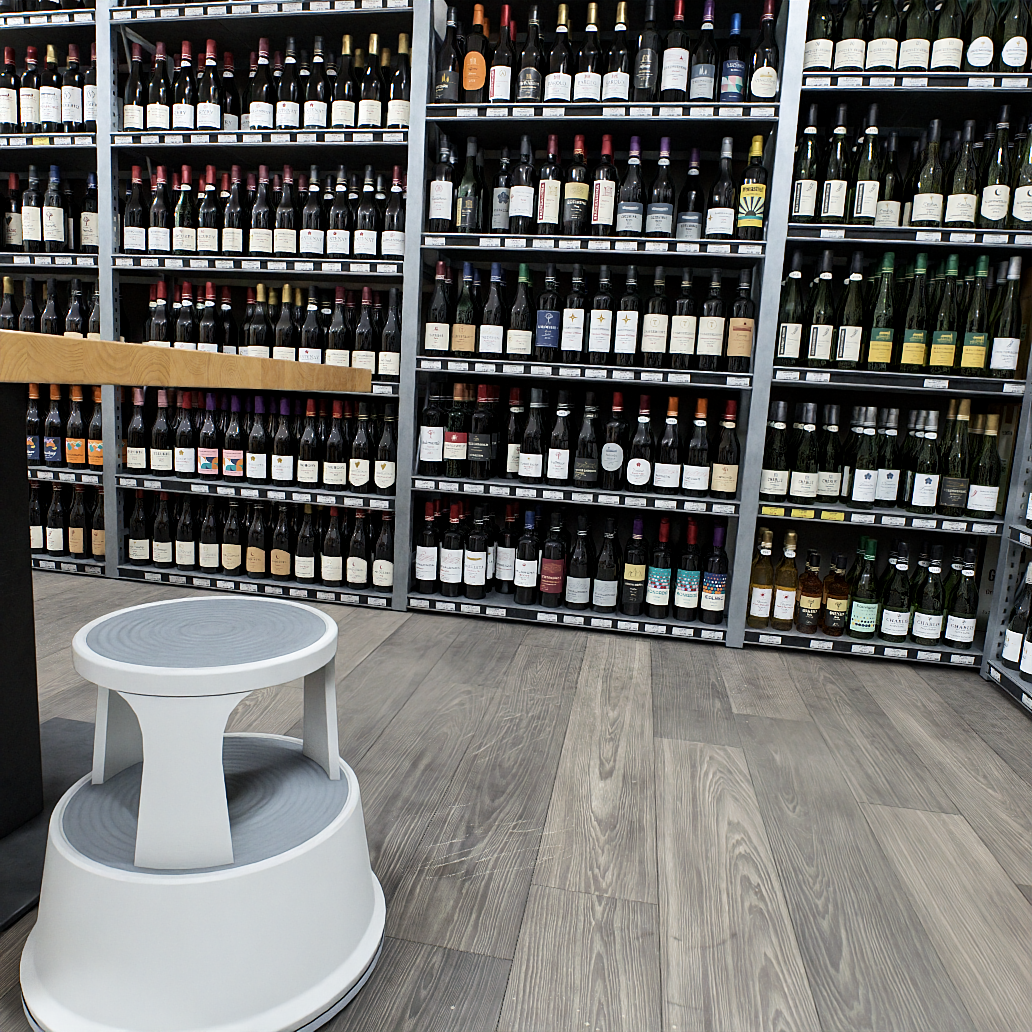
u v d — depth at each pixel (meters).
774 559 2.710
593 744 1.666
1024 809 1.480
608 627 2.438
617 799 1.441
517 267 2.695
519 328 2.380
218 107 2.476
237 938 0.823
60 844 0.849
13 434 1.131
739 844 1.313
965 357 2.162
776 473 2.295
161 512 2.721
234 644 0.893
